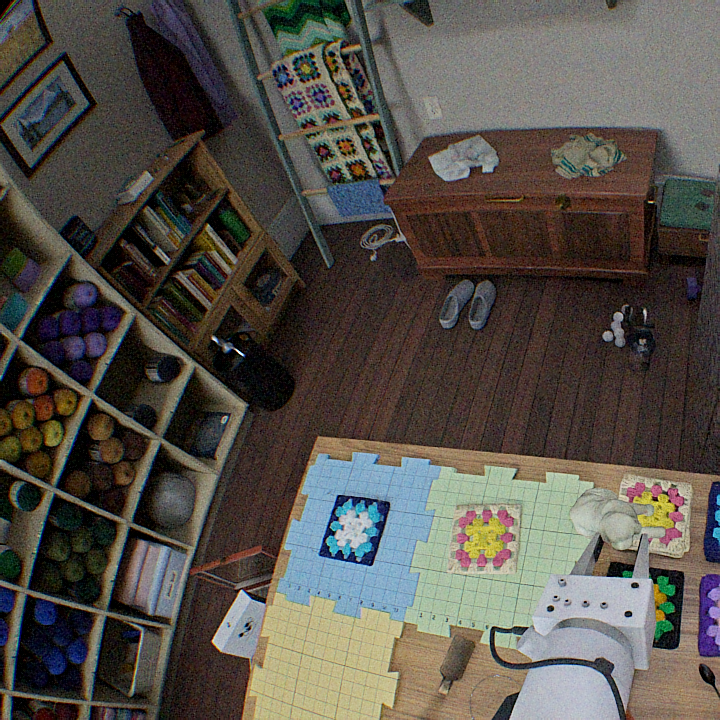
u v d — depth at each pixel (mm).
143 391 1446
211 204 1467
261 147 1828
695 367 1743
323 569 840
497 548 842
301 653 781
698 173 1981
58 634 929
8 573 753
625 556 850
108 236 1033
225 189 1501
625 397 1845
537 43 1458
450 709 757
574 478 895
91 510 1106
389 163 2008
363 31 1234
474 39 1435
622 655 332
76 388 984
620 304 2018
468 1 1280
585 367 1901
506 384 1884
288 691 754
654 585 796
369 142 1690
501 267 2003
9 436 763
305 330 2055
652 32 1392
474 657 790
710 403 1244
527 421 1819
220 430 1723
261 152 1840
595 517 497
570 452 1766
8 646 727
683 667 778
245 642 1346
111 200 1116
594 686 298
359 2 1143
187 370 1464
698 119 1725
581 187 1606
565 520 866
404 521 872
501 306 2037
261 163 1868
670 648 775
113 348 1098
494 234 1831
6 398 846
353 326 2042
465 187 1642
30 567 828
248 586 1481
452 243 1888
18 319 720
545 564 837
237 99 1536
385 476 908
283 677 763
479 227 1804
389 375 1926
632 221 1719
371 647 787
